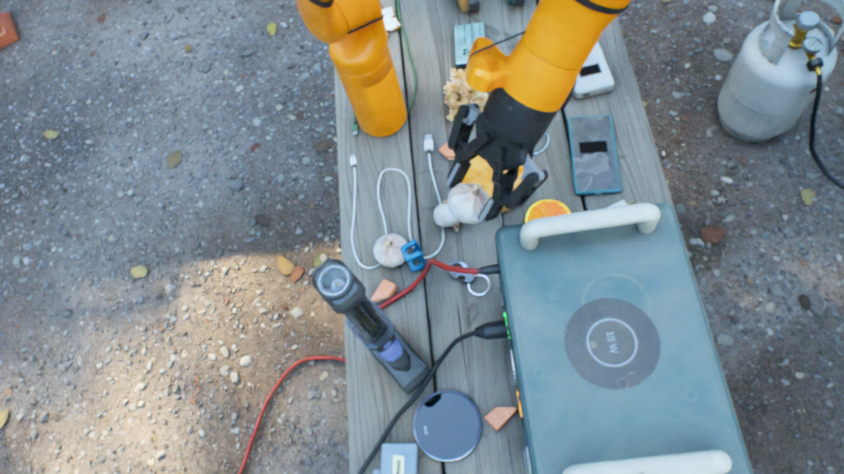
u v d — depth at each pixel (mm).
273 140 2142
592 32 575
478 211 747
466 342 928
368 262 1007
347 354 949
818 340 1603
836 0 1510
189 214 2068
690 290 686
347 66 928
